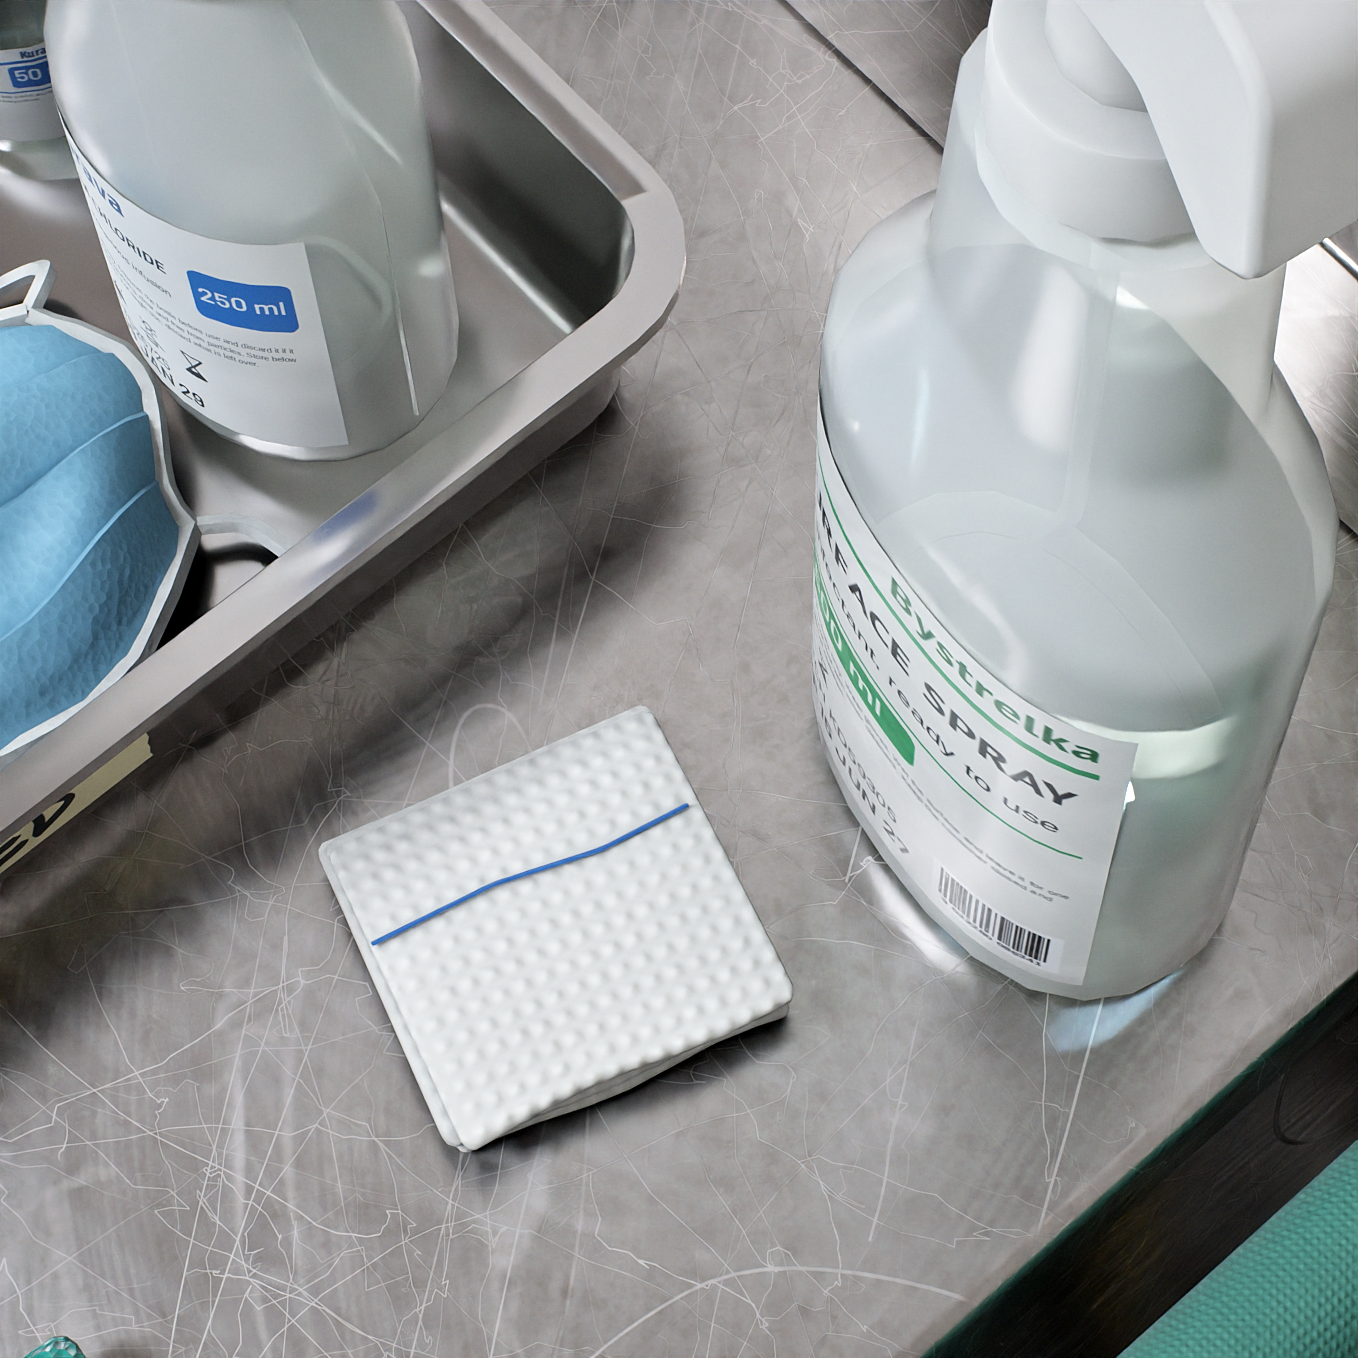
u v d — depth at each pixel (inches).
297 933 23.37
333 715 23.99
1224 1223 27.91
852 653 21.36
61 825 23.21
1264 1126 25.65
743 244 25.37
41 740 22.03
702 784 23.72
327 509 24.54
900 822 22.38
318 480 24.63
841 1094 22.85
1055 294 16.77
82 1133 22.86
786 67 25.95
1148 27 14.66
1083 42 15.46
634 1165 22.69
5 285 24.98
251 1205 22.65
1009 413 17.94
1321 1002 23.10
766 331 25.08
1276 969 23.11
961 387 18.21
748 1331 22.25
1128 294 16.41
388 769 23.82
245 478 24.65
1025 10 15.94
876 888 23.40
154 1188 22.71
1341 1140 29.23
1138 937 21.93
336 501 24.56
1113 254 16.34
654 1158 22.71
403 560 24.01
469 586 24.35
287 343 22.79
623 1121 22.81
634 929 22.77
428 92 24.89
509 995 22.60
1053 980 22.60
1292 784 23.62
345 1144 22.79
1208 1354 22.40
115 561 23.52
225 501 24.58
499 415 22.86
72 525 23.43
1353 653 23.99
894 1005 23.08
